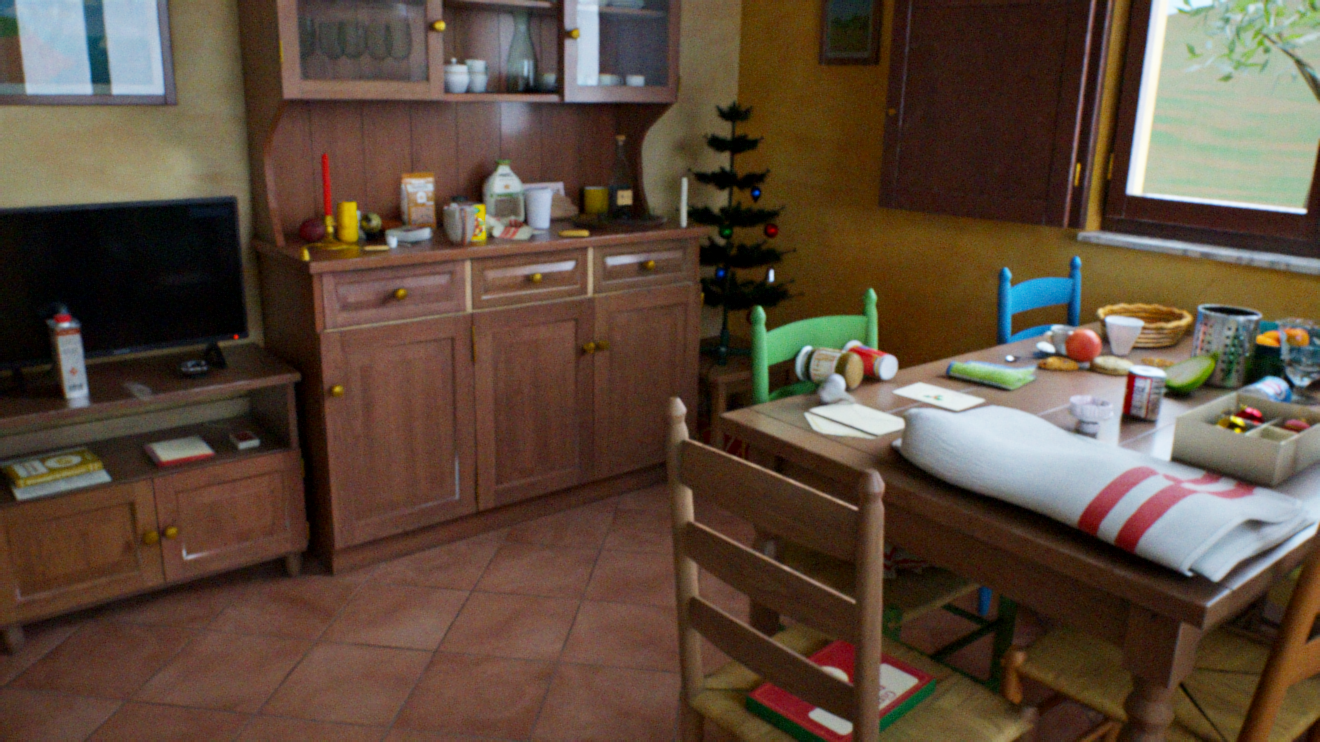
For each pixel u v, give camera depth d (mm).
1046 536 1355
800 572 1922
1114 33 2699
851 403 1897
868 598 1154
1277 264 2411
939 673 1571
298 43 2491
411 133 3059
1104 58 2696
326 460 2642
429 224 3078
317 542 2838
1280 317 2464
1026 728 1456
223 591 2669
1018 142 2847
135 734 2075
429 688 2266
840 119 3479
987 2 2829
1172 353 2350
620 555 2936
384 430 2712
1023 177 2855
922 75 3015
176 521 2483
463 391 2839
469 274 2790
